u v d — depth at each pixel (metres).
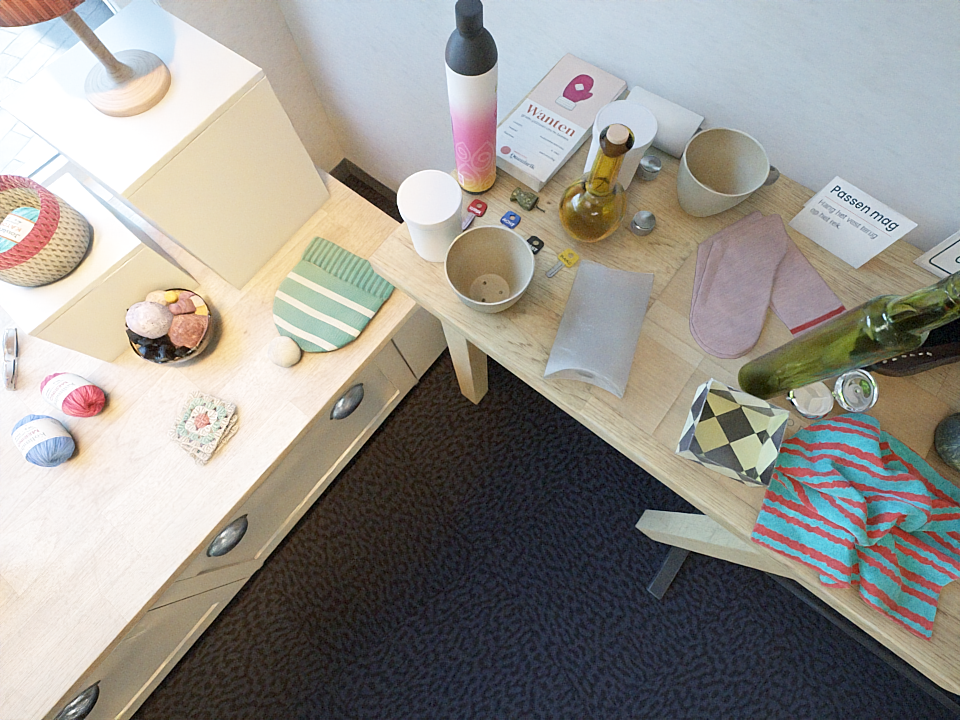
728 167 0.528
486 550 1.163
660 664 1.081
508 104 0.790
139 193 0.626
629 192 0.557
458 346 0.815
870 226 0.486
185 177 0.667
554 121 0.565
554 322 0.507
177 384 0.839
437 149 1.058
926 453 0.454
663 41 0.539
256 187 0.783
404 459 1.235
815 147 0.524
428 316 0.987
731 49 0.499
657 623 1.107
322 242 0.899
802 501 0.431
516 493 1.204
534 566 1.150
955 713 0.942
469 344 0.777
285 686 1.080
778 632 1.097
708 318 0.497
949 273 0.507
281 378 0.839
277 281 0.899
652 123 0.484
